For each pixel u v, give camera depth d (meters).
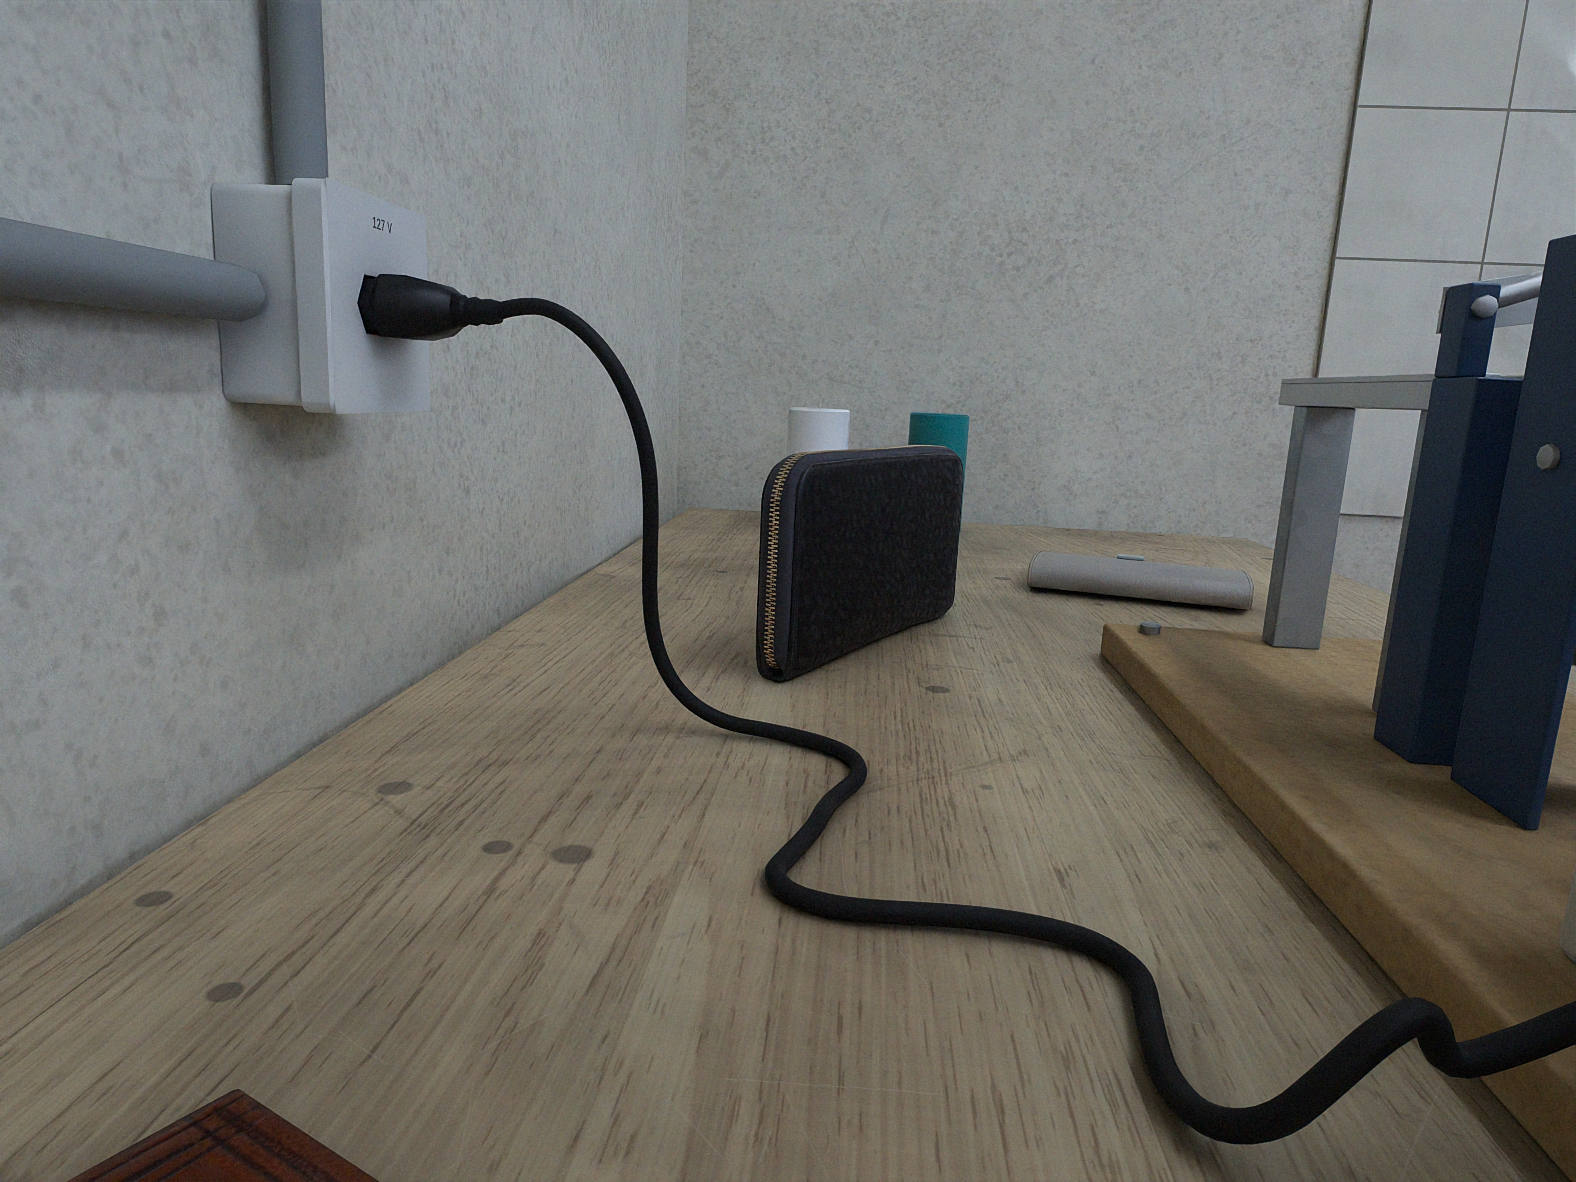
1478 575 0.333
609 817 0.316
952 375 1.103
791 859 0.285
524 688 0.443
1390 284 1.043
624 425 0.886
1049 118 1.046
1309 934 0.265
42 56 0.254
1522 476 0.305
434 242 0.485
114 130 0.279
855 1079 0.201
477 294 0.541
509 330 0.592
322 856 0.282
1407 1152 0.188
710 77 1.065
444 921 0.252
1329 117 1.024
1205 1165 0.183
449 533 0.523
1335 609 0.707
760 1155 0.180
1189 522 1.112
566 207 0.685
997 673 0.502
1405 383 0.394
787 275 1.097
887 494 0.523
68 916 0.246
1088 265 1.070
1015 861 0.299
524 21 0.586
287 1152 0.161
